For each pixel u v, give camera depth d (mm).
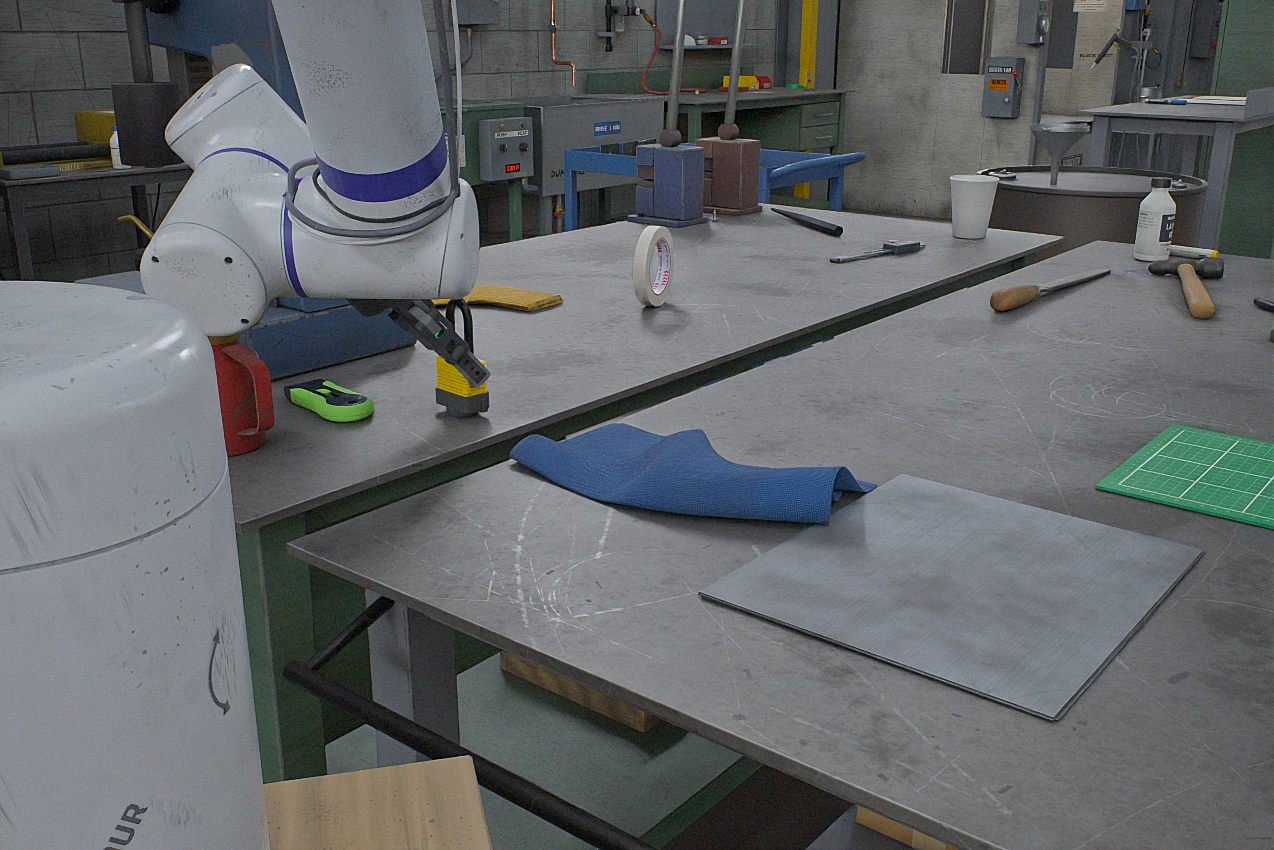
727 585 862
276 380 1361
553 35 6264
